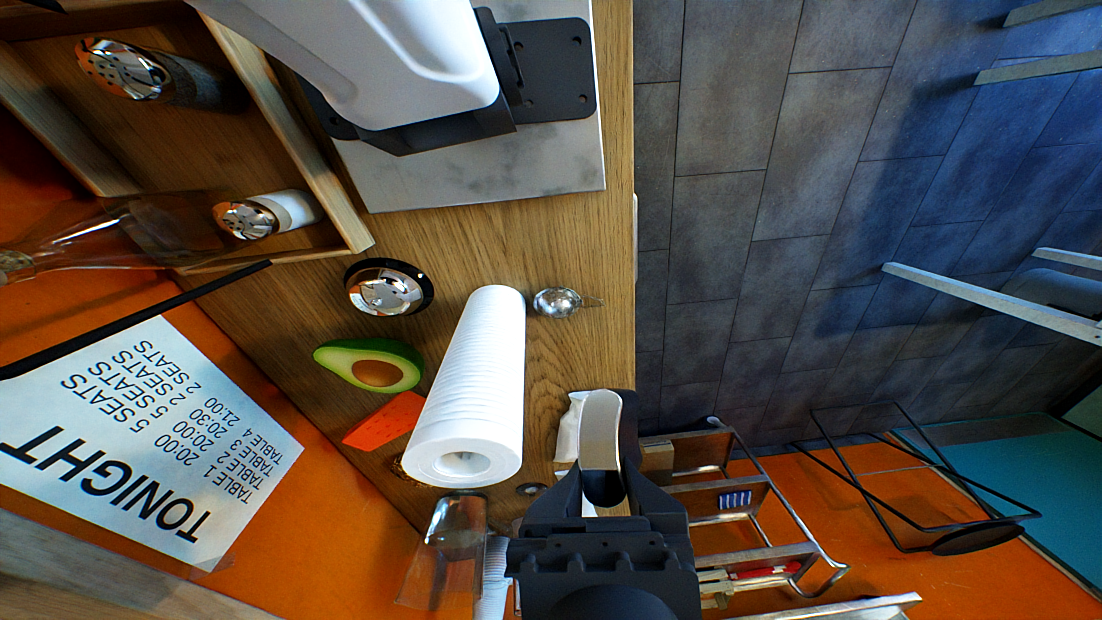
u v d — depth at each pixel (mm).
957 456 2071
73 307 277
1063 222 1420
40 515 242
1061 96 1116
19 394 241
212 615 324
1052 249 1451
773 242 1342
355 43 94
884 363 1871
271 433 433
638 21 899
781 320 1600
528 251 367
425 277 369
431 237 348
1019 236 1441
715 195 1204
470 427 188
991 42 1005
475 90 139
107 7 205
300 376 442
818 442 2284
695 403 1923
